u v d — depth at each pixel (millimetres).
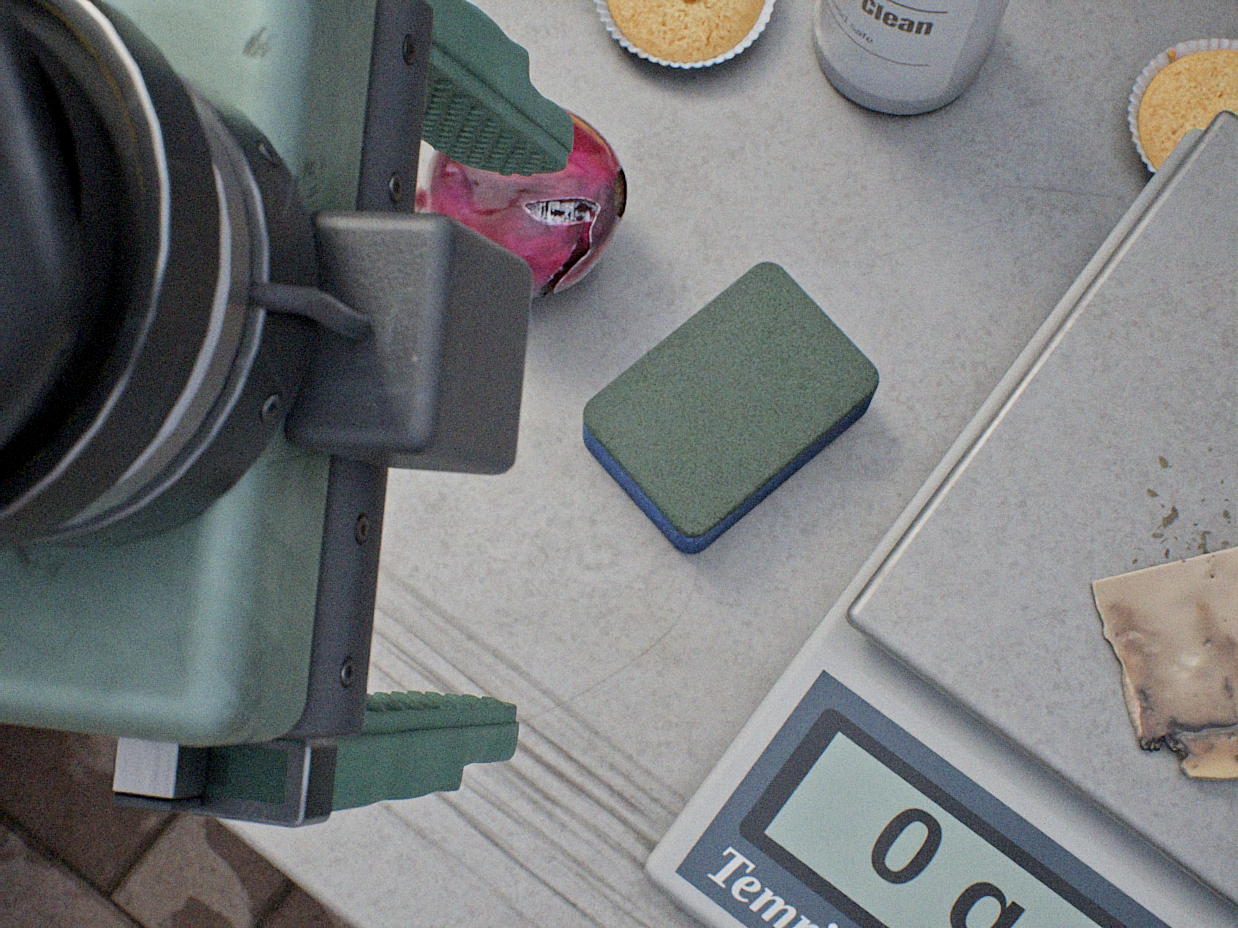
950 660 637
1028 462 655
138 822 1606
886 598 642
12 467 220
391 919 708
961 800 650
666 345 734
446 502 750
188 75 264
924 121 796
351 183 280
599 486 753
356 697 295
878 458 757
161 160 213
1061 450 656
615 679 733
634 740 727
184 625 257
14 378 197
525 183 708
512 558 745
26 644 263
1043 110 798
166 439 234
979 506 651
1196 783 627
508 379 284
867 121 795
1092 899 642
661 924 709
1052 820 644
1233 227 679
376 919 708
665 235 781
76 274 206
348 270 264
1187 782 627
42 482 213
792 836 662
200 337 222
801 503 752
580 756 725
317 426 263
